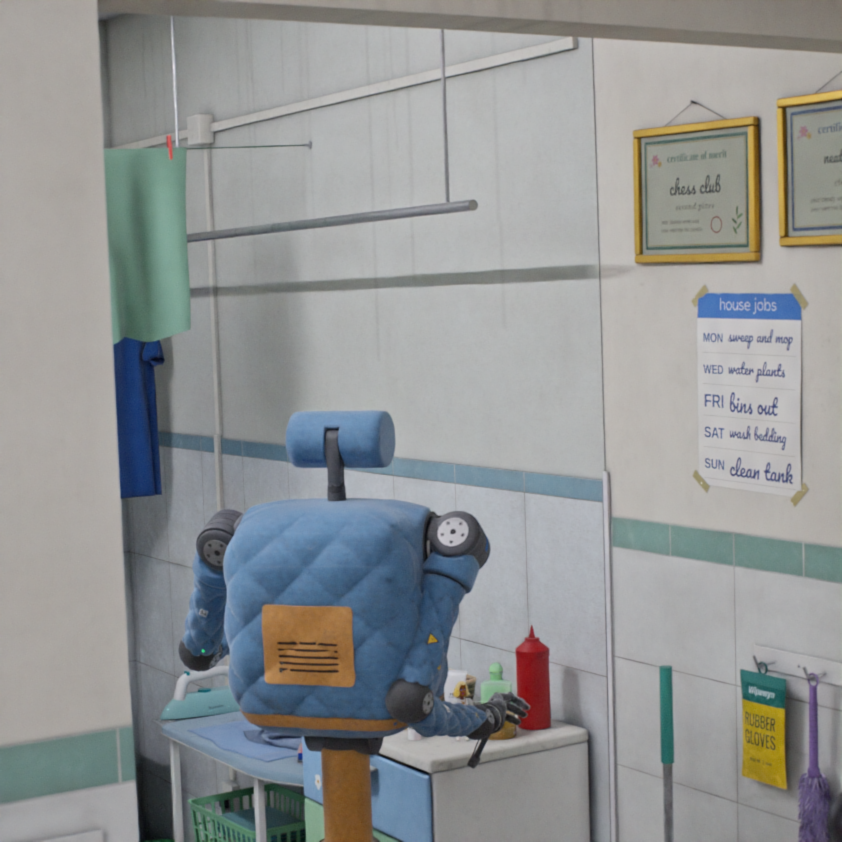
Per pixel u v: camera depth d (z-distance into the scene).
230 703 5.368
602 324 3.921
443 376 4.490
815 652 3.414
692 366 3.671
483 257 4.297
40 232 2.048
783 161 3.375
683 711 3.770
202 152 5.605
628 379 3.856
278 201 5.187
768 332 3.467
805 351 3.384
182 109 5.710
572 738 4.008
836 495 3.340
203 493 5.765
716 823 3.702
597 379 3.946
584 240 3.949
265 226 4.605
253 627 3.396
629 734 3.937
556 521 4.105
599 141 3.881
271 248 5.247
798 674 3.451
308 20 2.332
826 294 3.324
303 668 3.359
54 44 2.045
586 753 4.039
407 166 4.564
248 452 5.460
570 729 4.036
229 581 3.435
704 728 3.715
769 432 3.483
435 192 4.459
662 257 3.700
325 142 4.922
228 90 5.415
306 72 4.986
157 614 6.166
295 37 5.026
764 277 3.466
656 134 3.688
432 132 4.450
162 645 6.149
